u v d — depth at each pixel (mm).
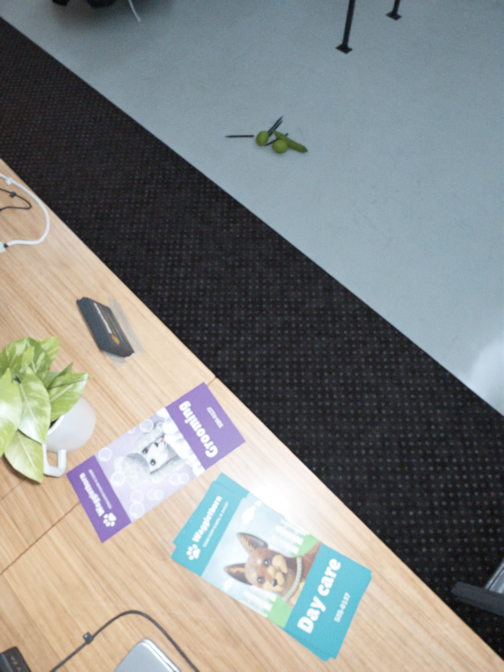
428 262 1755
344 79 2221
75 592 488
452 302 1678
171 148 2041
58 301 645
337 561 489
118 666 442
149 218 1874
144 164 2004
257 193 1920
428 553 1323
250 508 515
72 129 2115
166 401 579
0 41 2442
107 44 2395
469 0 2508
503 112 2104
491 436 1463
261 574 486
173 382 589
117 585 491
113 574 496
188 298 1709
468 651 455
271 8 2498
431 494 1394
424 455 1444
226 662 458
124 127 2109
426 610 473
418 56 2290
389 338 1620
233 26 2432
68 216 1890
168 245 1814
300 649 461
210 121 2113
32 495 533
